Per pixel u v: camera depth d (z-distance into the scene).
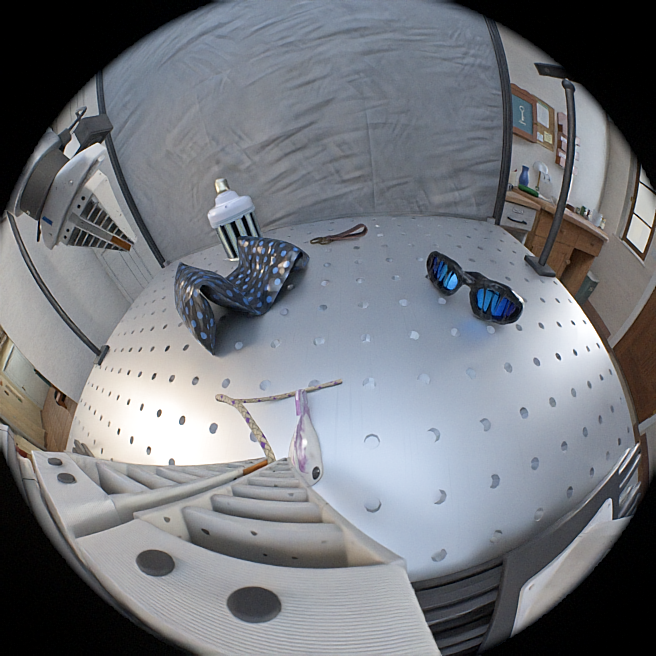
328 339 0.216
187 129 0.228
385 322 0.220
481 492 0.095
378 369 0.185
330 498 0.118
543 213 0.501
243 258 0.338
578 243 0.509
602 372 0.098
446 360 0.178
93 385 0.224
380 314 0.229
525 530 0.053
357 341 0.209
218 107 0.205
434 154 0.308
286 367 0.201
